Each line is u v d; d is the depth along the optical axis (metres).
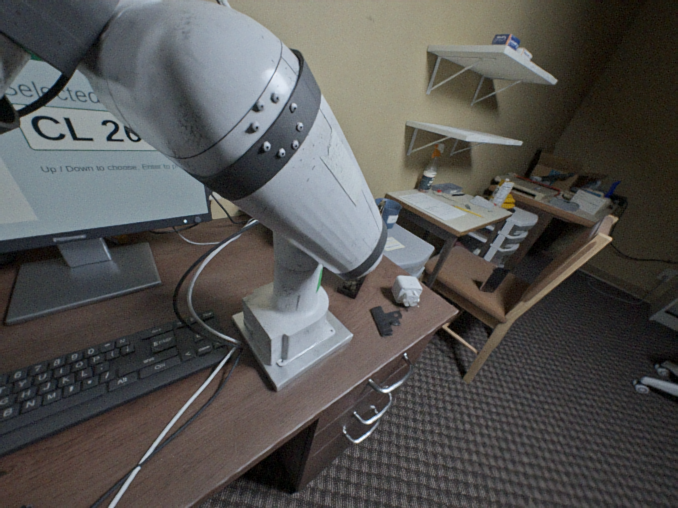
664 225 2.126
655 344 1.807
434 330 0.572
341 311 0.560
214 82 0.088
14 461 0.282
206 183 0.113
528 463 1.024
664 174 2.064
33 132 0.357
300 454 0.644
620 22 1.864
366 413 0.756
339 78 0.804
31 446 0.295
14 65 0.116
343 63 0.785
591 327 1.847
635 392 1.417
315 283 0.386
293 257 0.342
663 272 2.167
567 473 1.018
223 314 0.499
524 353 1.522
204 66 0.086
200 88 0.088
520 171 2.362
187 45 0.086
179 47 0.086
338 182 0.150
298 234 0.160
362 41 0.783
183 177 0.508
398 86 0.962
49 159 0.381
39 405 0.316
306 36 0.683
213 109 0.092
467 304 1.173
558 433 1.148
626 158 2.203
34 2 0.102
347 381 0.426
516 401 1.246
